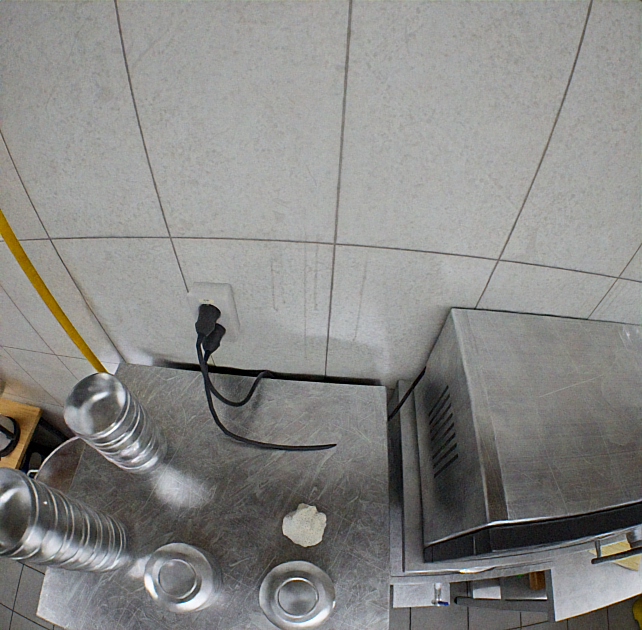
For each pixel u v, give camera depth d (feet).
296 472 1.851
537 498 1.088
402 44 0.930
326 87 1.070
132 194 1.435
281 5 0.854
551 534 0.996
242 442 1.955
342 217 1.493
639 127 0.959
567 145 1.102
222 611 1.335
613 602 2.112
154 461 1.690
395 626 4.140
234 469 1.844
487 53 0.907
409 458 2.075
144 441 1.552
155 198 1.452
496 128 1.111
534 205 1.336
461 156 1.220
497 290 1.745
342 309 1.950
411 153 1.237
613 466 1.141
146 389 2.148
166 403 2.092
